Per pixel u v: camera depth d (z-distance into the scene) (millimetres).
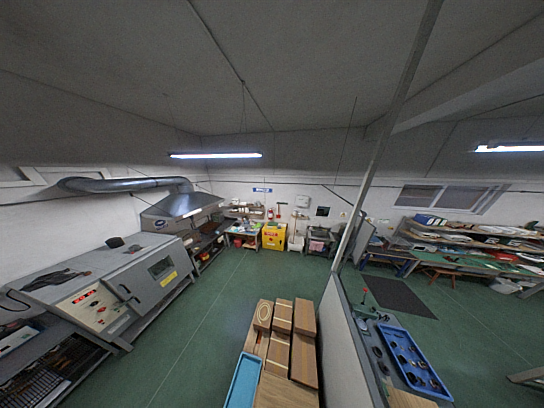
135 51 752
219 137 2587
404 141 1936
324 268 2517
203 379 1174
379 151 665
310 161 2383
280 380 992
